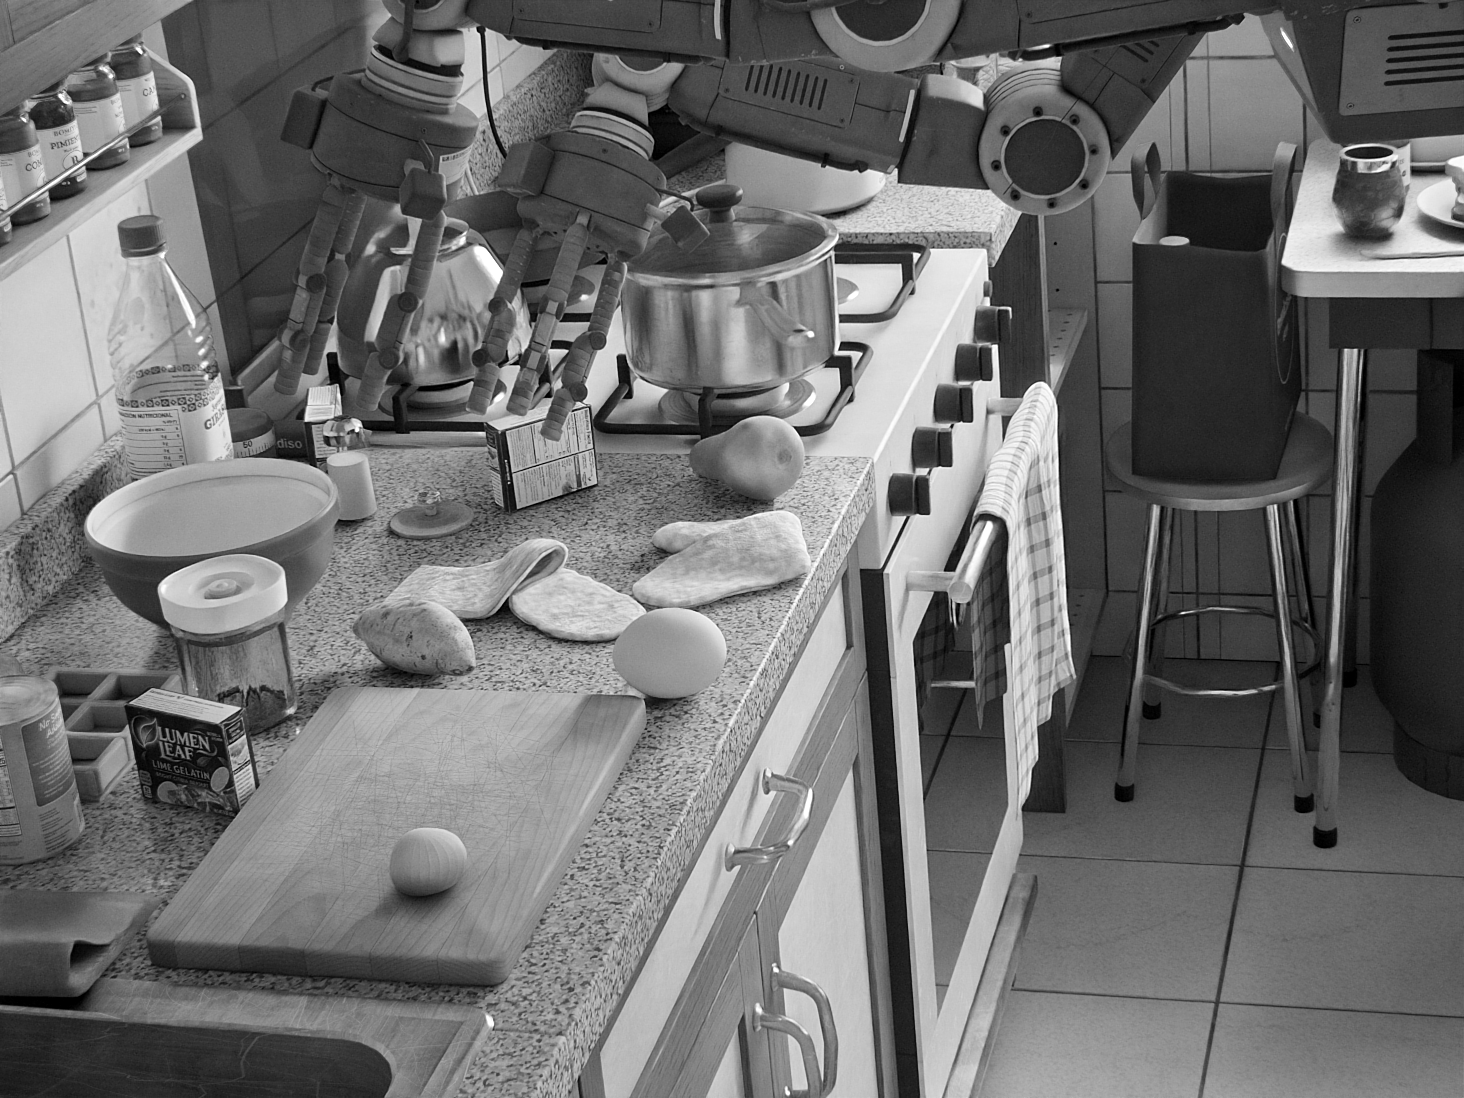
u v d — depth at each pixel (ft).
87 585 7.478
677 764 6.297
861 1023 8.257
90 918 5.857
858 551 8.005
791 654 6.970
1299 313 12.254
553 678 6.739
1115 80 6.952
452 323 8.287
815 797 7.540
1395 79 5.826
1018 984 10.743
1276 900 11.120
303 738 6.422
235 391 8.305
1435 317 10.469
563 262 6.847
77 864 6.117
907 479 8.071
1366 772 11.971
